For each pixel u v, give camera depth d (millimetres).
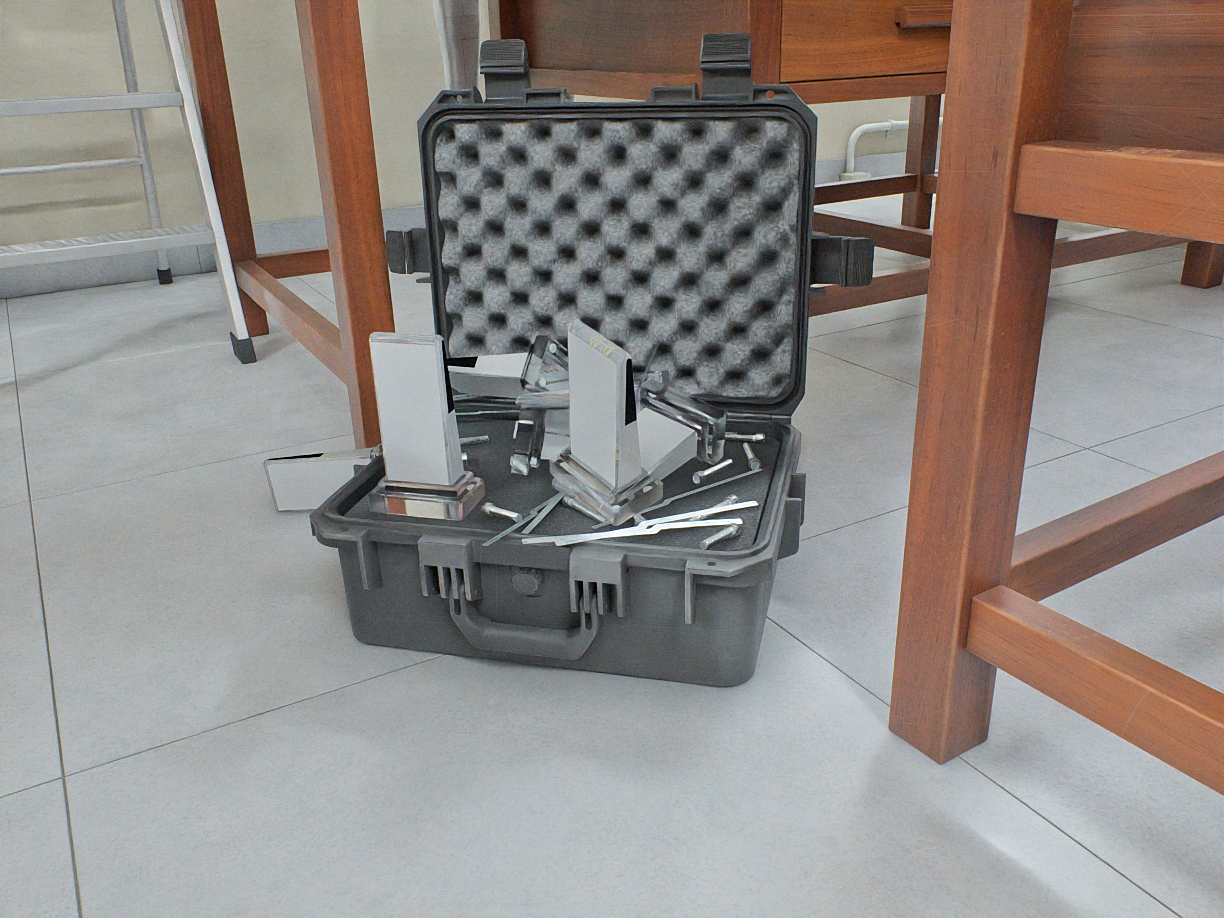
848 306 1623
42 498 1292
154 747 832
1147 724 633
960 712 772
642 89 1620
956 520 710
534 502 952
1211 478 901
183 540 1171
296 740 834
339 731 843
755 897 671
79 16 2211
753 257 1045
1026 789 756
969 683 766
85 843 734
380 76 2560
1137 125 581
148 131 2346
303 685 904
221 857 717
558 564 853
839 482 1265
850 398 1542
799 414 1486
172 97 1741
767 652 930
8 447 1457
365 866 706
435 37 2596
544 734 832
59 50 2213
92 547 1162
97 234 2362
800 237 1019
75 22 2211
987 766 781
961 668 754
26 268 2304
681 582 846
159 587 1073
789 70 1414
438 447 908
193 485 1314
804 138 987
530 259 1111
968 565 717
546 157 1057
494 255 1106
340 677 913
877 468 1301
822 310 1598
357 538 877
